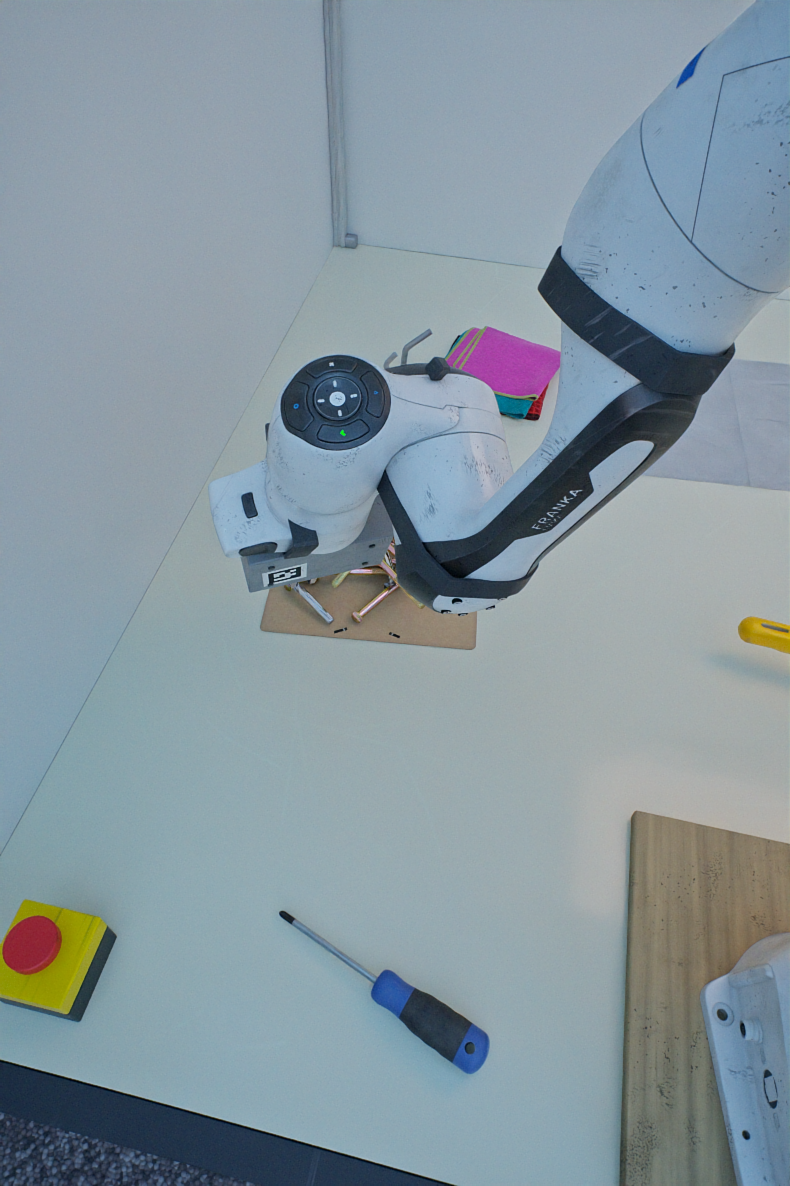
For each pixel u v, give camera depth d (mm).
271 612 897
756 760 795
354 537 654
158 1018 640
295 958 670
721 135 326
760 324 1284
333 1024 640
